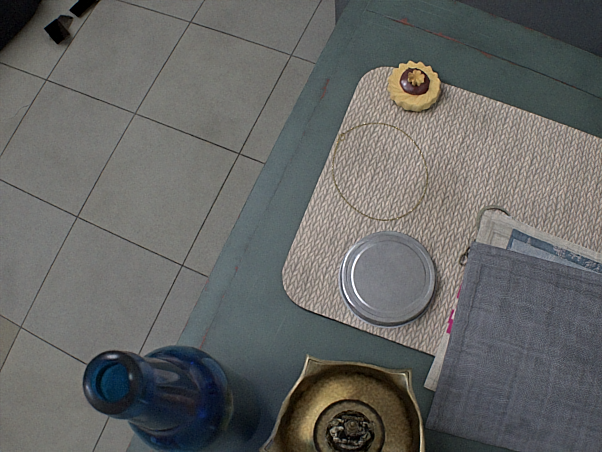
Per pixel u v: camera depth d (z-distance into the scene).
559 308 0.464
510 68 0.546
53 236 1.505
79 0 1.721
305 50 1.633
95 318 1.435
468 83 0.542
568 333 0.457
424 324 0.475
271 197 0.532
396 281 0.475
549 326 0.460
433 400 0.455
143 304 1.440
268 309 0.489
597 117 0.526
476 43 0.555
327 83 0.564
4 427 1.359
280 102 1.587
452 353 0.460
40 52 1.686
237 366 0.476
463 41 0.557
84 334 1.424
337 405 0.435
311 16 1.668
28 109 1.627
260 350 0.479
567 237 0.490
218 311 0.490
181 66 1.639
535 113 0.530
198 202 1.513
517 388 0.447
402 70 0.532
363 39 0.562
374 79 0.544
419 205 0.505
